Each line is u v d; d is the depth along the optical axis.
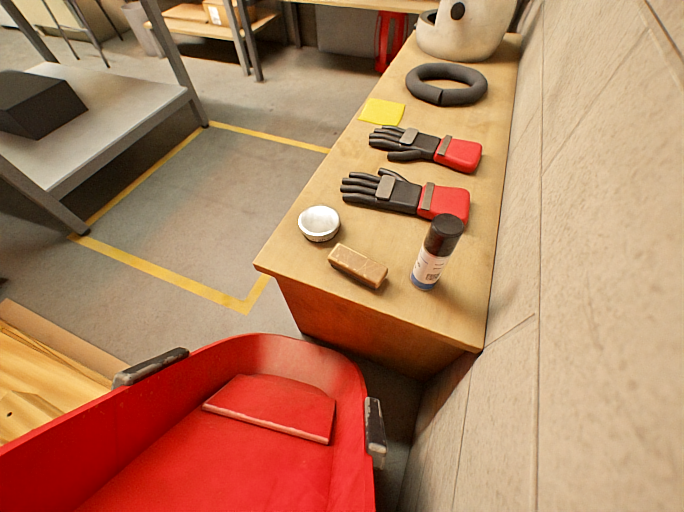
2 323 0.922
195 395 0.590
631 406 0.171
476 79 0.866
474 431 0.378
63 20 2.301
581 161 0.329
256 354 0.822
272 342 0.860
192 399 0.579
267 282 1.028
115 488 0.375
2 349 0.818
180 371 0.552
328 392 0.780
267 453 0.503
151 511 0.356
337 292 0.503
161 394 0.496
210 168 1.415
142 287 1.032
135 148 1.532
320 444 0.560
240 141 1.541
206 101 1.804
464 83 0.929
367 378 0.832
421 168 0.690
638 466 0.155
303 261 0.543
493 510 0.277
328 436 0.570
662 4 0.272
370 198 0.603
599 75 0.355
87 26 1.945
